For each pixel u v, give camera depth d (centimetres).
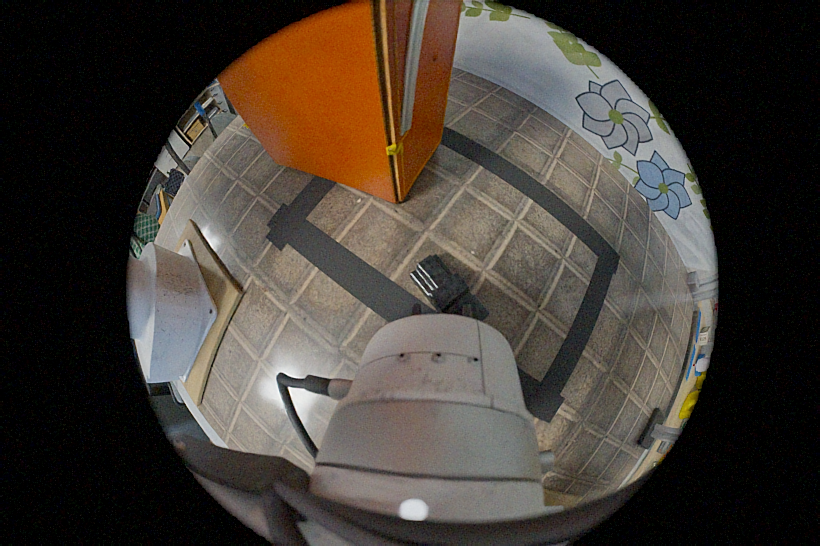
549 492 14.7
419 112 11.7
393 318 17.9
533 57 15.2
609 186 21.1
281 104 9.2
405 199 19.4
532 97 21.9
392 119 9.5
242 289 17.7
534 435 5.5
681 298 19.5
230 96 7.7
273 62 5.3
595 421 16.8
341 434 5.0
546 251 19.2
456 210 19.4
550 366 17.6
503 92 22.8
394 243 18.8
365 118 9.5
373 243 18.7
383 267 18.4
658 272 19.7
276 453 15.4
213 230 18.5
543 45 12.2
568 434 16.6
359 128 10.4
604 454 16.0
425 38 6.2
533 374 17.5
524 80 19.9
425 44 6.6
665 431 12.1
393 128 10.2
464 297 16.0
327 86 7.5
